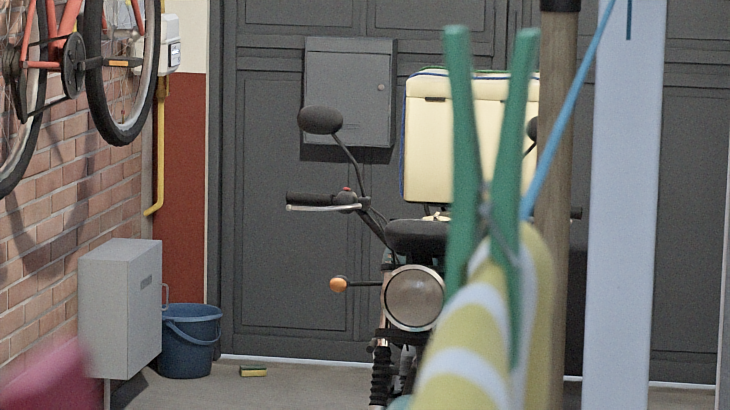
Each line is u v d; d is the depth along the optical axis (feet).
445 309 1.300
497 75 18.775
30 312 18.920
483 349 1.092
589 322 4.748
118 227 21.795
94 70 16.915
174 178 23.090
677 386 22.817
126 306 20.320
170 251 23.245
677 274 22.521
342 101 22.428
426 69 19.221
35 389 0.423
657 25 4.605
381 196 22.976
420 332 14.819
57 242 19.641
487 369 1.059
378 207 23.004
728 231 6.864
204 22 22.719
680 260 22.489
